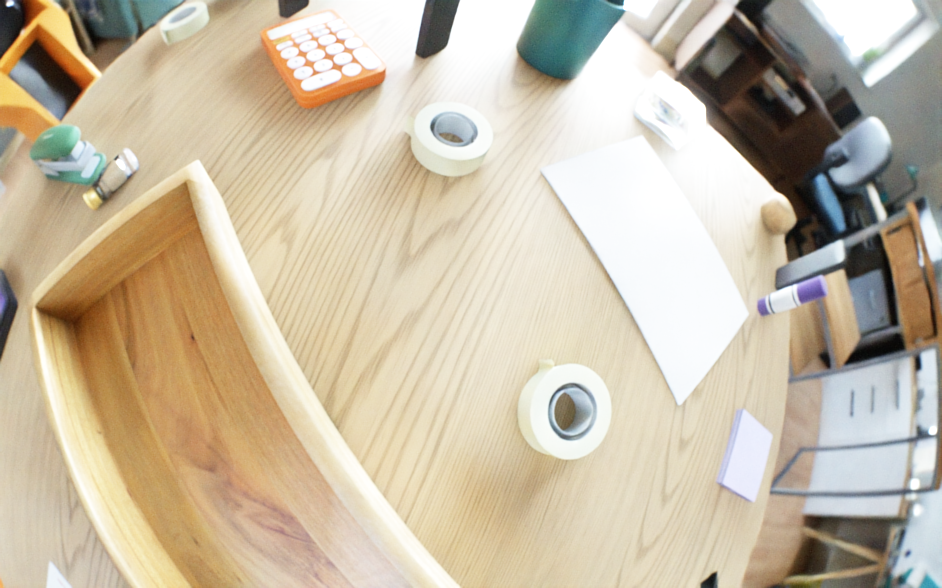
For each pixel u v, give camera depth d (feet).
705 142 1.129
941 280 2.422
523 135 0.856
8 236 0.395
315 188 0.683
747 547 0.721
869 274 3.891
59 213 0.485
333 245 0.663
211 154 0.641
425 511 0.578
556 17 0.754
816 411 4.551
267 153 0.676
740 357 0.872
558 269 0.772
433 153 0.703
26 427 0.339
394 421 0.610
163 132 0.619
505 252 0.750
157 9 2.864
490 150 0.815
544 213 0.803
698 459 0.746
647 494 0.688
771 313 0.909
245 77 0.712
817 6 2.690
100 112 0.570
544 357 0.710
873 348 3.769
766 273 1.026
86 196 0.475
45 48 0.381
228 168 0.645
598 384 0.655
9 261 0.391
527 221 0.784
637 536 0.655
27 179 0.444
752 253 1.024
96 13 1.974
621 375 0.745
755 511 0.759
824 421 4.430
